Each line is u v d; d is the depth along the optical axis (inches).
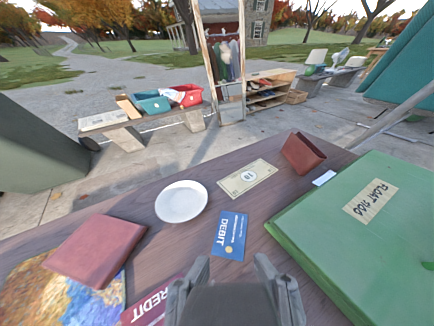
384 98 21.97
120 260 7.66
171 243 8.77
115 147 60.62
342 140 57.12
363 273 5.15
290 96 85.33
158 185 12.35
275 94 81.58
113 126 45.58
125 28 815.04
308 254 5.67
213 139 61.97
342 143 55.59
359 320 5.10
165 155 54.80
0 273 7.98
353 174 8.72
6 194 43.49
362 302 4.61
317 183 8.90
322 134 61.12
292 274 7.38
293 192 11.19
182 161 51.64
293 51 325.49
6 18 1382.82
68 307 6.76
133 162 52.45
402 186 7.90
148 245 8.74
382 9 376.22
